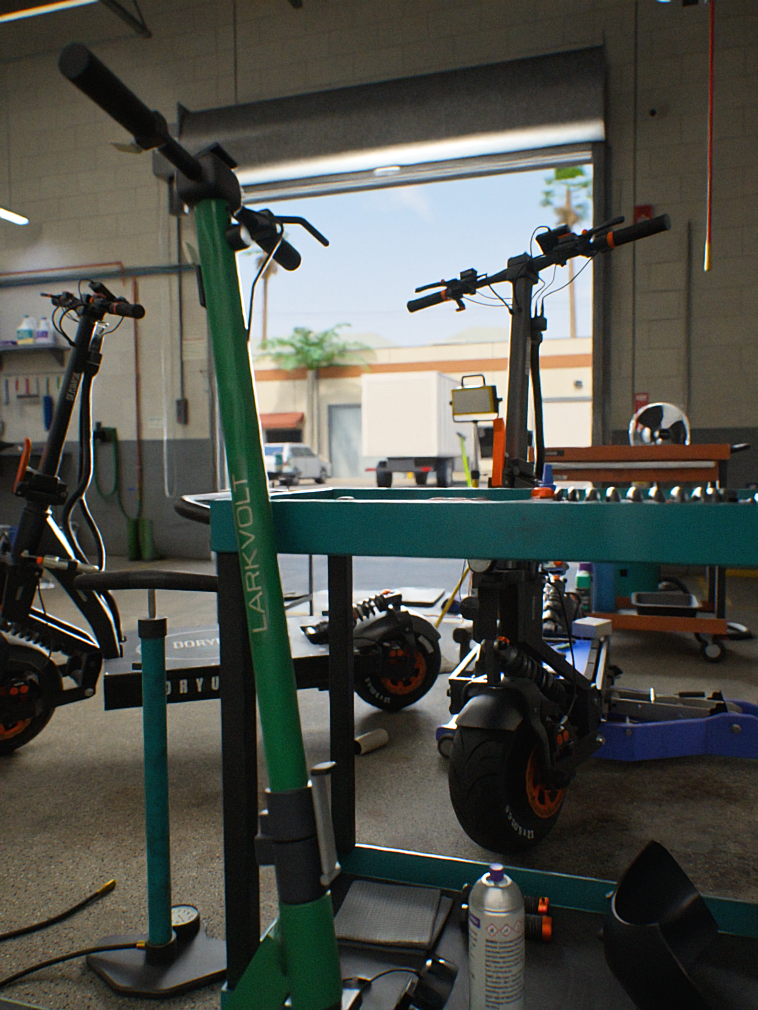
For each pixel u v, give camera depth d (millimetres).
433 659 2638
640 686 2912
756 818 1837
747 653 3389
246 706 949
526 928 1140
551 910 1222
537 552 821
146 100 6865
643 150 5672
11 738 2264
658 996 885
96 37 6981
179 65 6750
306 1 6375
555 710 1672
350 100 5842
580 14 5749
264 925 1431
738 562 763
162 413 6992
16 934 1404
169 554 7050
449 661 3247
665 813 1867
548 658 1707
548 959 1102
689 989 850
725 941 1139
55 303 2405
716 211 5550
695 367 5648
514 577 1675
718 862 1638
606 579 3602
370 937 1137
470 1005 929
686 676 3040
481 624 1733
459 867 1279
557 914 1211
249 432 867
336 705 1291
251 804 963
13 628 2266
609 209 5758
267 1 6476
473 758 1560
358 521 879
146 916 1463
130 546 6767
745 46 5437
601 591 3608
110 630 2289
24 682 2193
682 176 5604
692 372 5656
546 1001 1016
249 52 6549
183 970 1281
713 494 815
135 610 4521
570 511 808
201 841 1751
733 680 2979
